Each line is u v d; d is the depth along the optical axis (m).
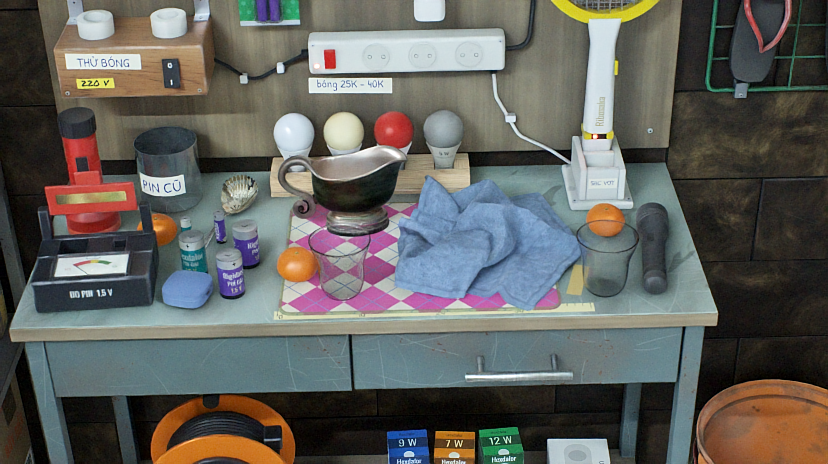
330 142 1.915
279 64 1.906
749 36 1.873
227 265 1.705
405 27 1.886
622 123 1.973
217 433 2.026
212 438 1.981
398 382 1.760
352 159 1.851
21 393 2.258
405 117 1.917
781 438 2.261
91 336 1.698
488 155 2.024
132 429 2.246
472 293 1.727
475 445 2.333
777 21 1.864
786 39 1.929
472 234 1.795
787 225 2.099
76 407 2.274
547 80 1.934
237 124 1.964
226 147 1.984
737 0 1.896
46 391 1.760
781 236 2.109
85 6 1.862
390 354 1.735
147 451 2.328
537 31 1.892
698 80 1.962
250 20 1.842
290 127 1.903
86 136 1.794
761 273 2.147
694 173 2.048
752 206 2.080
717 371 2.254
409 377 1.756
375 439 2.321
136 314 1.710
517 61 1.917
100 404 2.272
